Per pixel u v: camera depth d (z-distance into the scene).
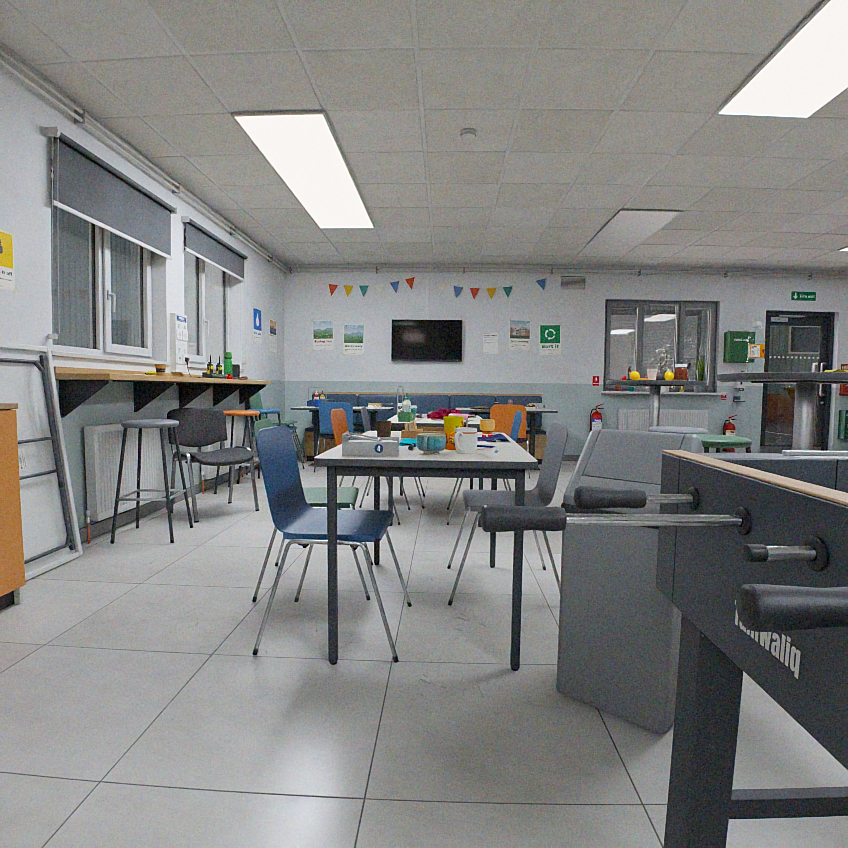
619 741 1.446
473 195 4.685
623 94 3.004
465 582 2.688
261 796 1.230
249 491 4.989
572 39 2.525
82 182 3.144
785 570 0.607
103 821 1.130
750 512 0.684
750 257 6.579
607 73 2.801
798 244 5.925
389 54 2.673
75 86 2.908
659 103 3.084
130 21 2.381
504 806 1.211
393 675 1.793
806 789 0.932
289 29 2.481
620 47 2.584
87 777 1.264
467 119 3.340
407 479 5.772
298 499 2.236
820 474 0.894
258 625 2.159
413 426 2.697
